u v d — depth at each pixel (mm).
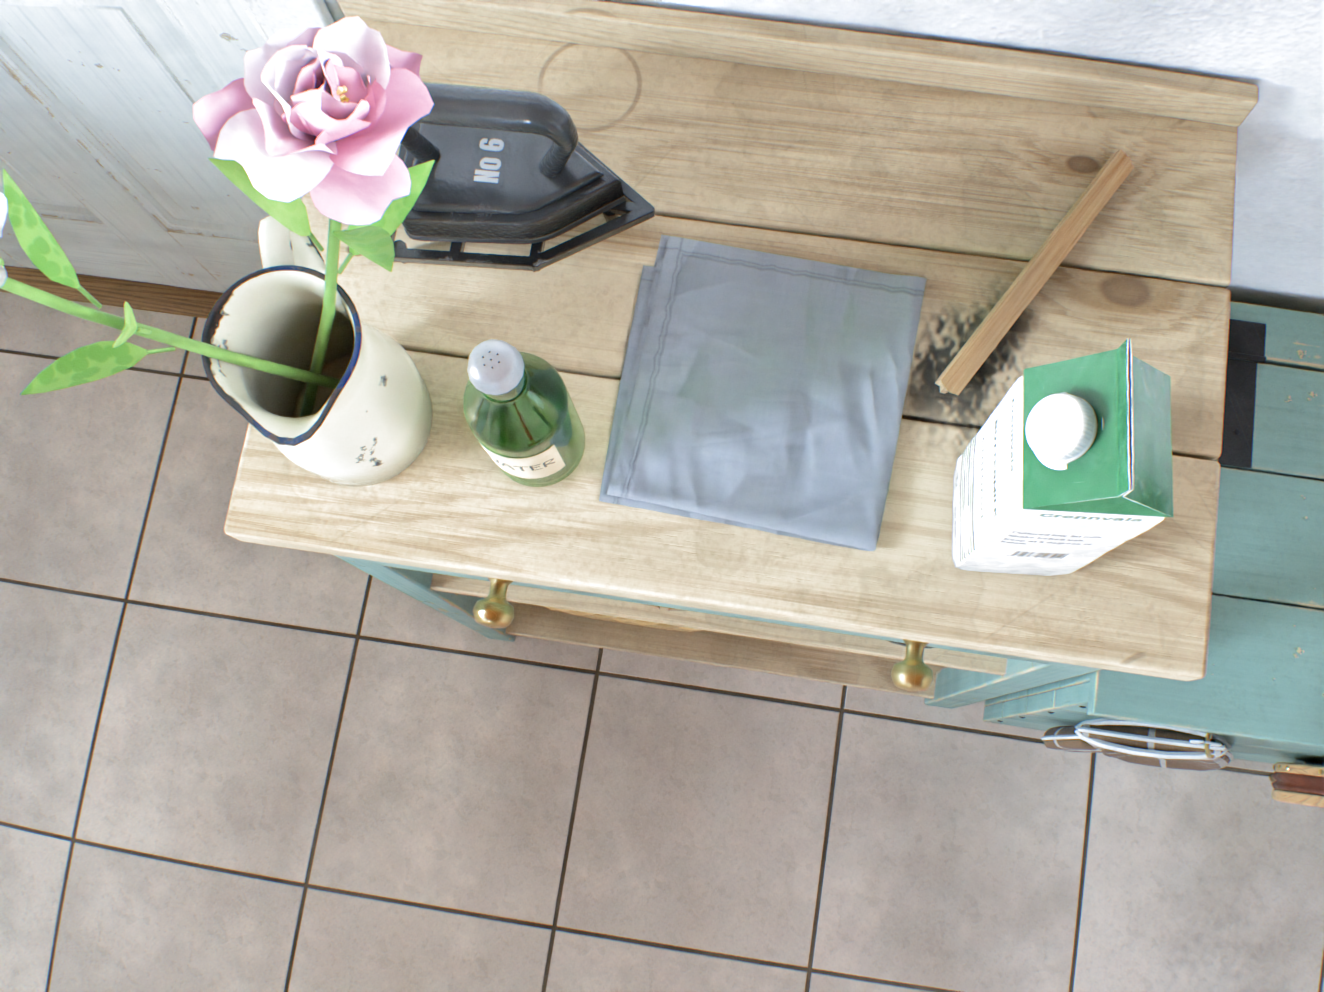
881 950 1468
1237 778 1498
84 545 1604
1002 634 751
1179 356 785
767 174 821
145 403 1644
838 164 821
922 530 766
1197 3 728
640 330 798
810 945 1473
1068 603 754
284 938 1491
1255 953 1452
